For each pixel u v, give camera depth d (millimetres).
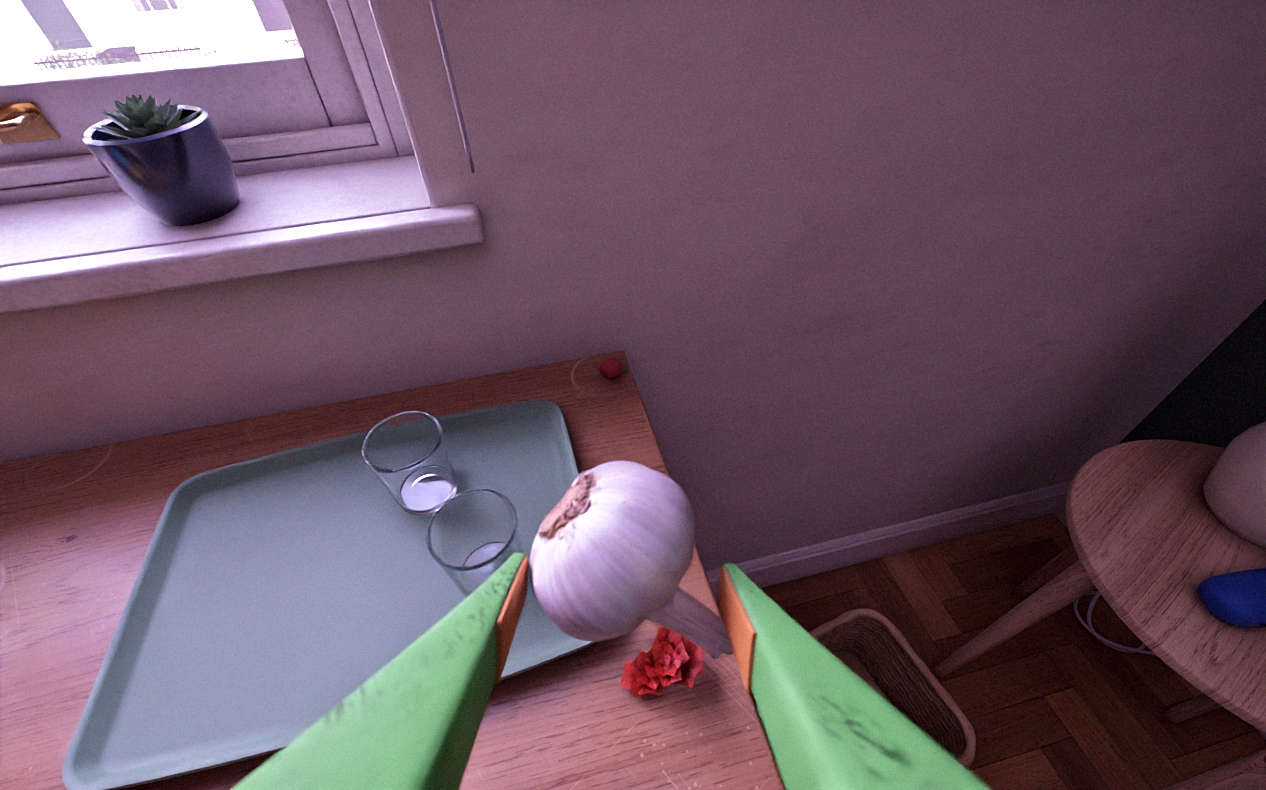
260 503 451
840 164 511
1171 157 604
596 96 419
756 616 137
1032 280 697
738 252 555
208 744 327
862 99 471
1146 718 996
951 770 89
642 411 516
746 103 450
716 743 321
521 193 458
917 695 947
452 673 107
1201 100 558
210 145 420
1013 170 564
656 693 320
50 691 355
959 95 490
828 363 718
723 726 327
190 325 471
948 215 587
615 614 141
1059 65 493
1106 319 799
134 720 338
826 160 505
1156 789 922
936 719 922
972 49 463
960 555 1237
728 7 397
